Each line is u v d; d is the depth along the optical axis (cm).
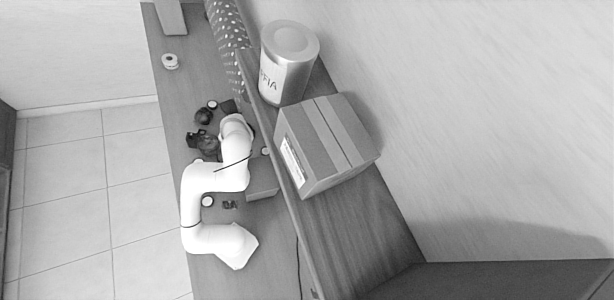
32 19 126.1
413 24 32.4
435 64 30.8
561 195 22.6
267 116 45.5
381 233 40.6
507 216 27.3
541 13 21.0
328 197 41.1
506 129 25.3
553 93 21.4
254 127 117.2
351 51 45.9
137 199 169.8
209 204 94.4
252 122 118.2
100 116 189.4
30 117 175.4
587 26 18.8
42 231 149.3
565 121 21.2
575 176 21.4
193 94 116.9
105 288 144.7
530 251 26.1
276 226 98.7
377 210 42.4
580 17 19.0
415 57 33.3
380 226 41.1
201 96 117.6
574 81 20.1
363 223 40.6
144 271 152.8
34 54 141.0
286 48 37.2
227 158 60.6
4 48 132.9
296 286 90.8
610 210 20.0
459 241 33.9
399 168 41.4
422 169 36.8
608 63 18.3
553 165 22.6
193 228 63.7
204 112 105.7
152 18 131.8
